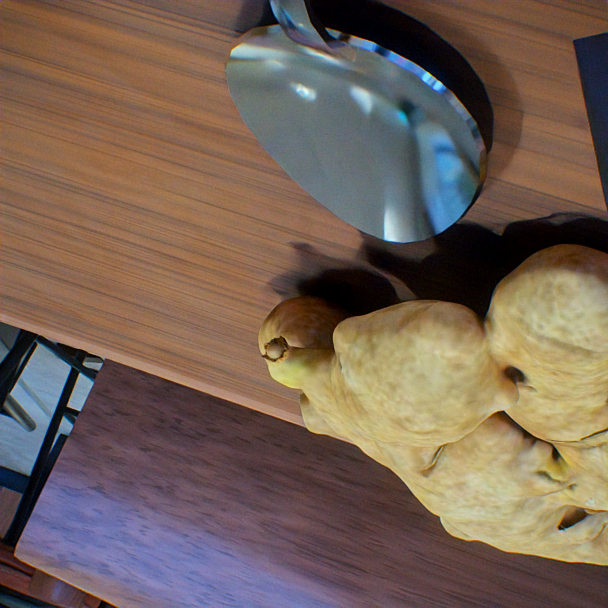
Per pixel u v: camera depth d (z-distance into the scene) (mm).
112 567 533
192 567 535
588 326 219
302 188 253
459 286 268
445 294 274
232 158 253
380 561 537
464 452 274
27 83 257
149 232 306
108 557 533
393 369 237
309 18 172
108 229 314
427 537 539
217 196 272
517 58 188
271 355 266
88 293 366
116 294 358
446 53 193
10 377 2376
